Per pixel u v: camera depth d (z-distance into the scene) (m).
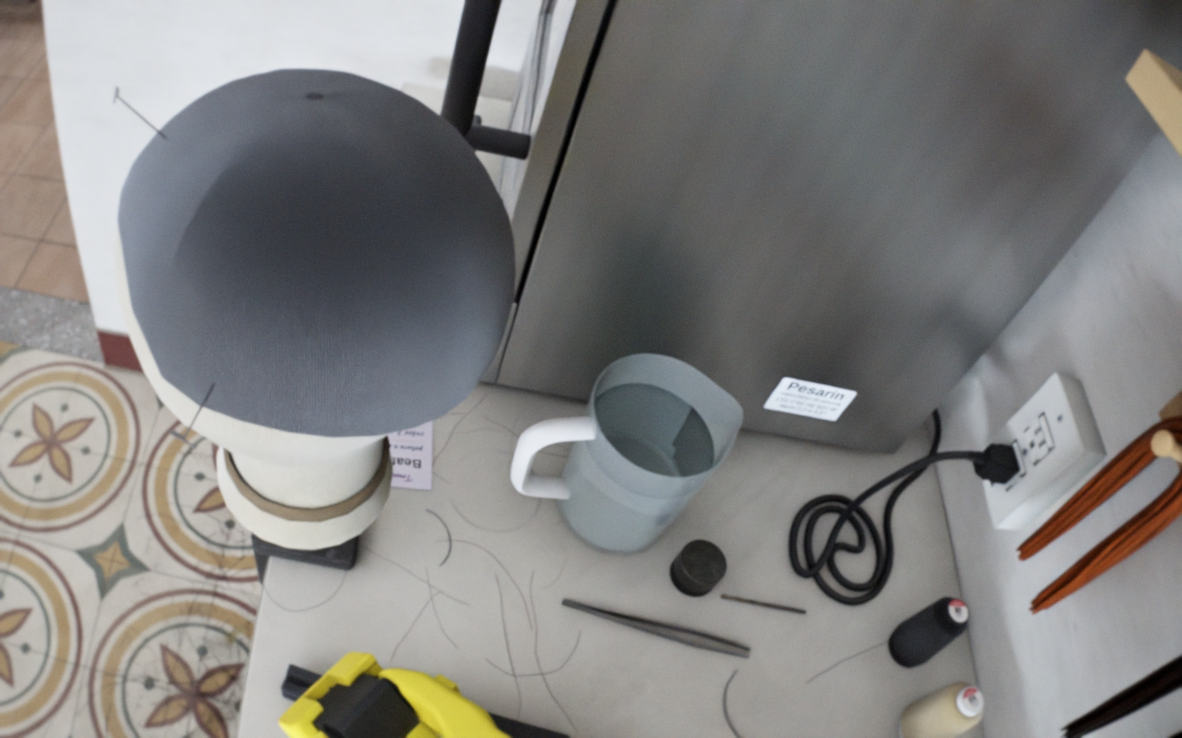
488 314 0.365
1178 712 0.444
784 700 0.618
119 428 1.421
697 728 0.587
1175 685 0.404
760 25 0.450
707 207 0.558
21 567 1.199
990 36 0.442
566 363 0.685
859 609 0.687
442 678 0.330
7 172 1.688
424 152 0.329
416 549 0.614
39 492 1.290
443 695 0.316
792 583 0.686
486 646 0.584
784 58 0.467
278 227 0.298
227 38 0.969
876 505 0.761
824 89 0.482
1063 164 0.511
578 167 0.534
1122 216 0.594
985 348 0.663
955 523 0.766
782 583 0.683
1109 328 0.598
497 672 0.574
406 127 0.328
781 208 0.557
